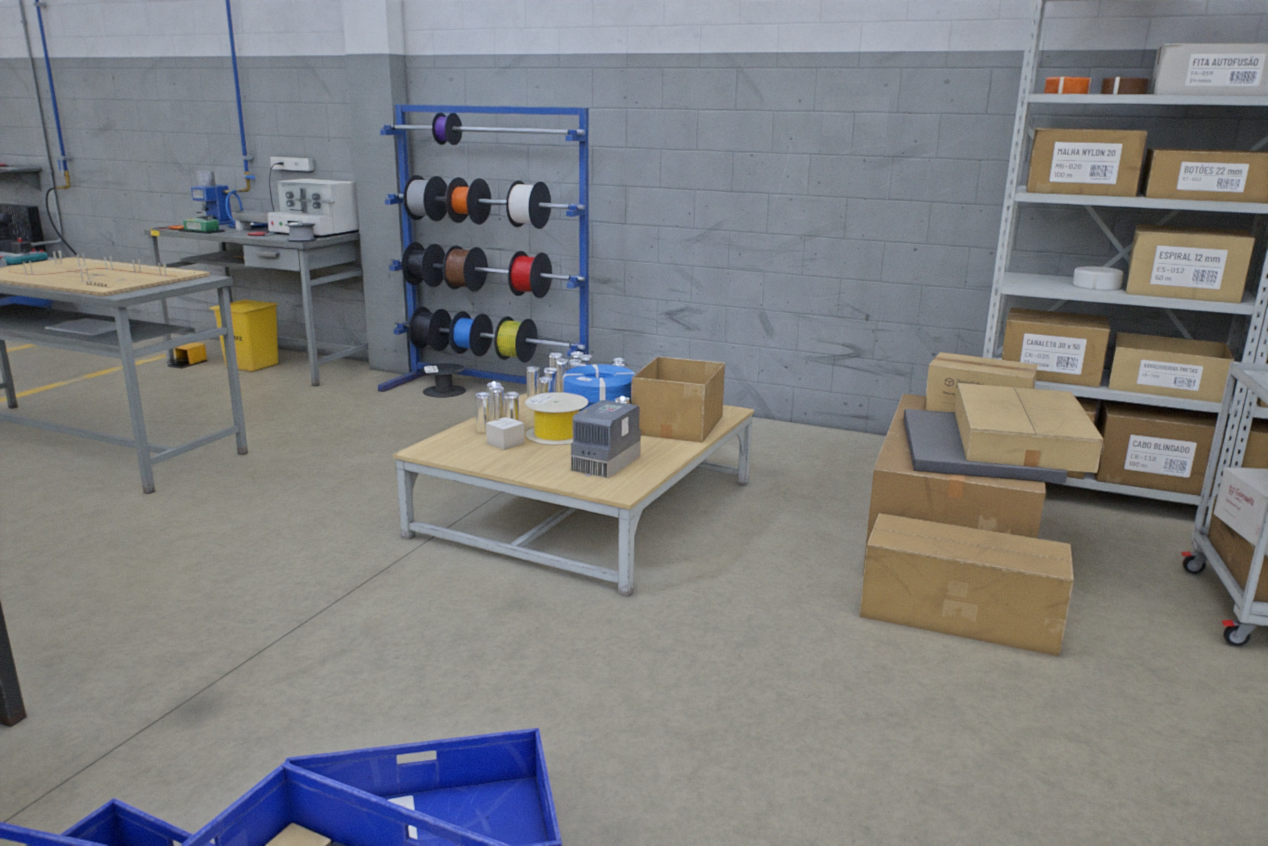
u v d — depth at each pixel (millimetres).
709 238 5054
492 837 2203
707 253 5083
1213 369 3795
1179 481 3954
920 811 2322
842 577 3471
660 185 5079
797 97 4664
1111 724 2662
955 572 3034
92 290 3900
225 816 1473
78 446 4654
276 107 5949
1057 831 2264
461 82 5380
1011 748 2556
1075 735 2613
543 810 2259
